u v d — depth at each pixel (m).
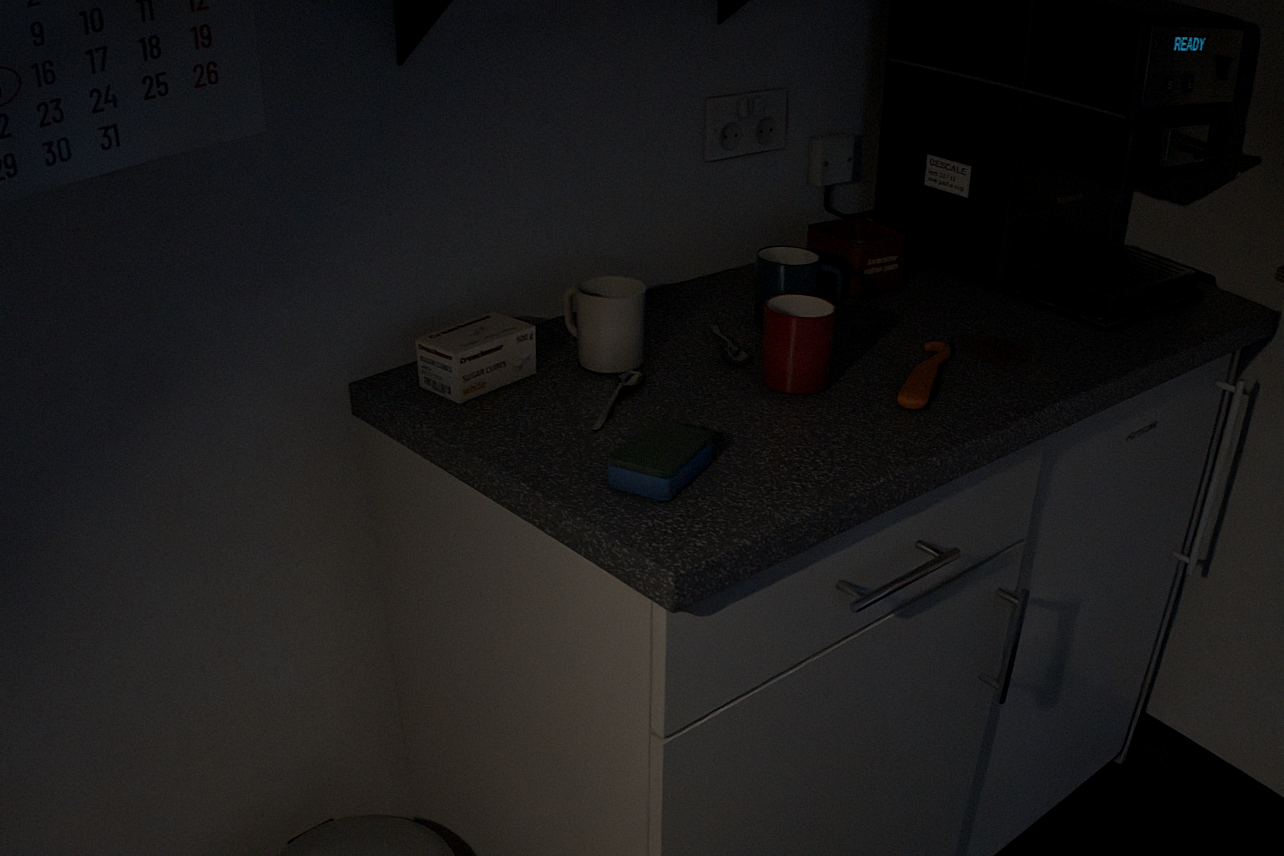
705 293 1.531
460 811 1.624
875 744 1.455
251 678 1.450
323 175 1.165
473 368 1.261
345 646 1.523
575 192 1.382
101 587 1.249
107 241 1.053
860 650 1.321
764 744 1.288
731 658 1.169
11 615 1.190
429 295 1.332
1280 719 1.959
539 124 1.297
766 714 1.261
